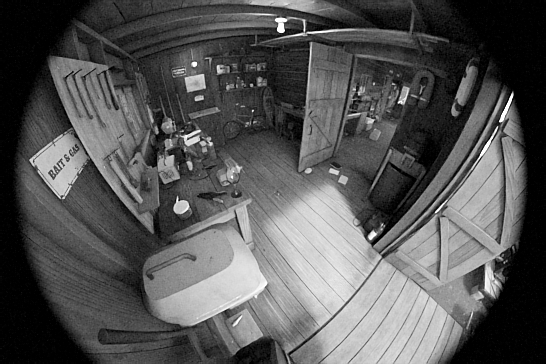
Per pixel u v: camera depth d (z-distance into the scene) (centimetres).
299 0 81.2
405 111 153.8
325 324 97.4
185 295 28.0
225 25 126.0
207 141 126.1
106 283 26.8
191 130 197.9
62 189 22.5
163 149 157.1
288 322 101.8
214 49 243.0
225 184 109.8
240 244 41.3
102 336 9.6
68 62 17.6
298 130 367.6
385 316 92.0
